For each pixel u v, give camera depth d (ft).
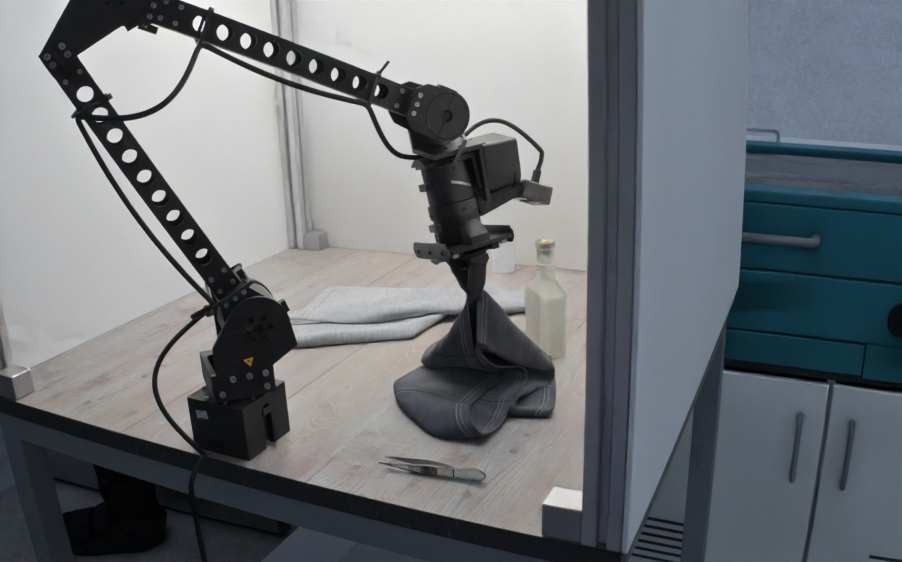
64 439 3.611
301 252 5.898
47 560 4.014
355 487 2.937
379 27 5.363
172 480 3.350
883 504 5.403
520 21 4.963
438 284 5.100
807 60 7.426
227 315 3.033
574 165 5.084
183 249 2.962
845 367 5.286
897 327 4.988
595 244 2.265
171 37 4.711
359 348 4.174
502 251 5.209
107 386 3.806
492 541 2.698
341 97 3.038
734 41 3.815
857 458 5.407
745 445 5.749
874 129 7.326
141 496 7.148
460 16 5.112
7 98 3.735
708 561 6.128
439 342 3.596
